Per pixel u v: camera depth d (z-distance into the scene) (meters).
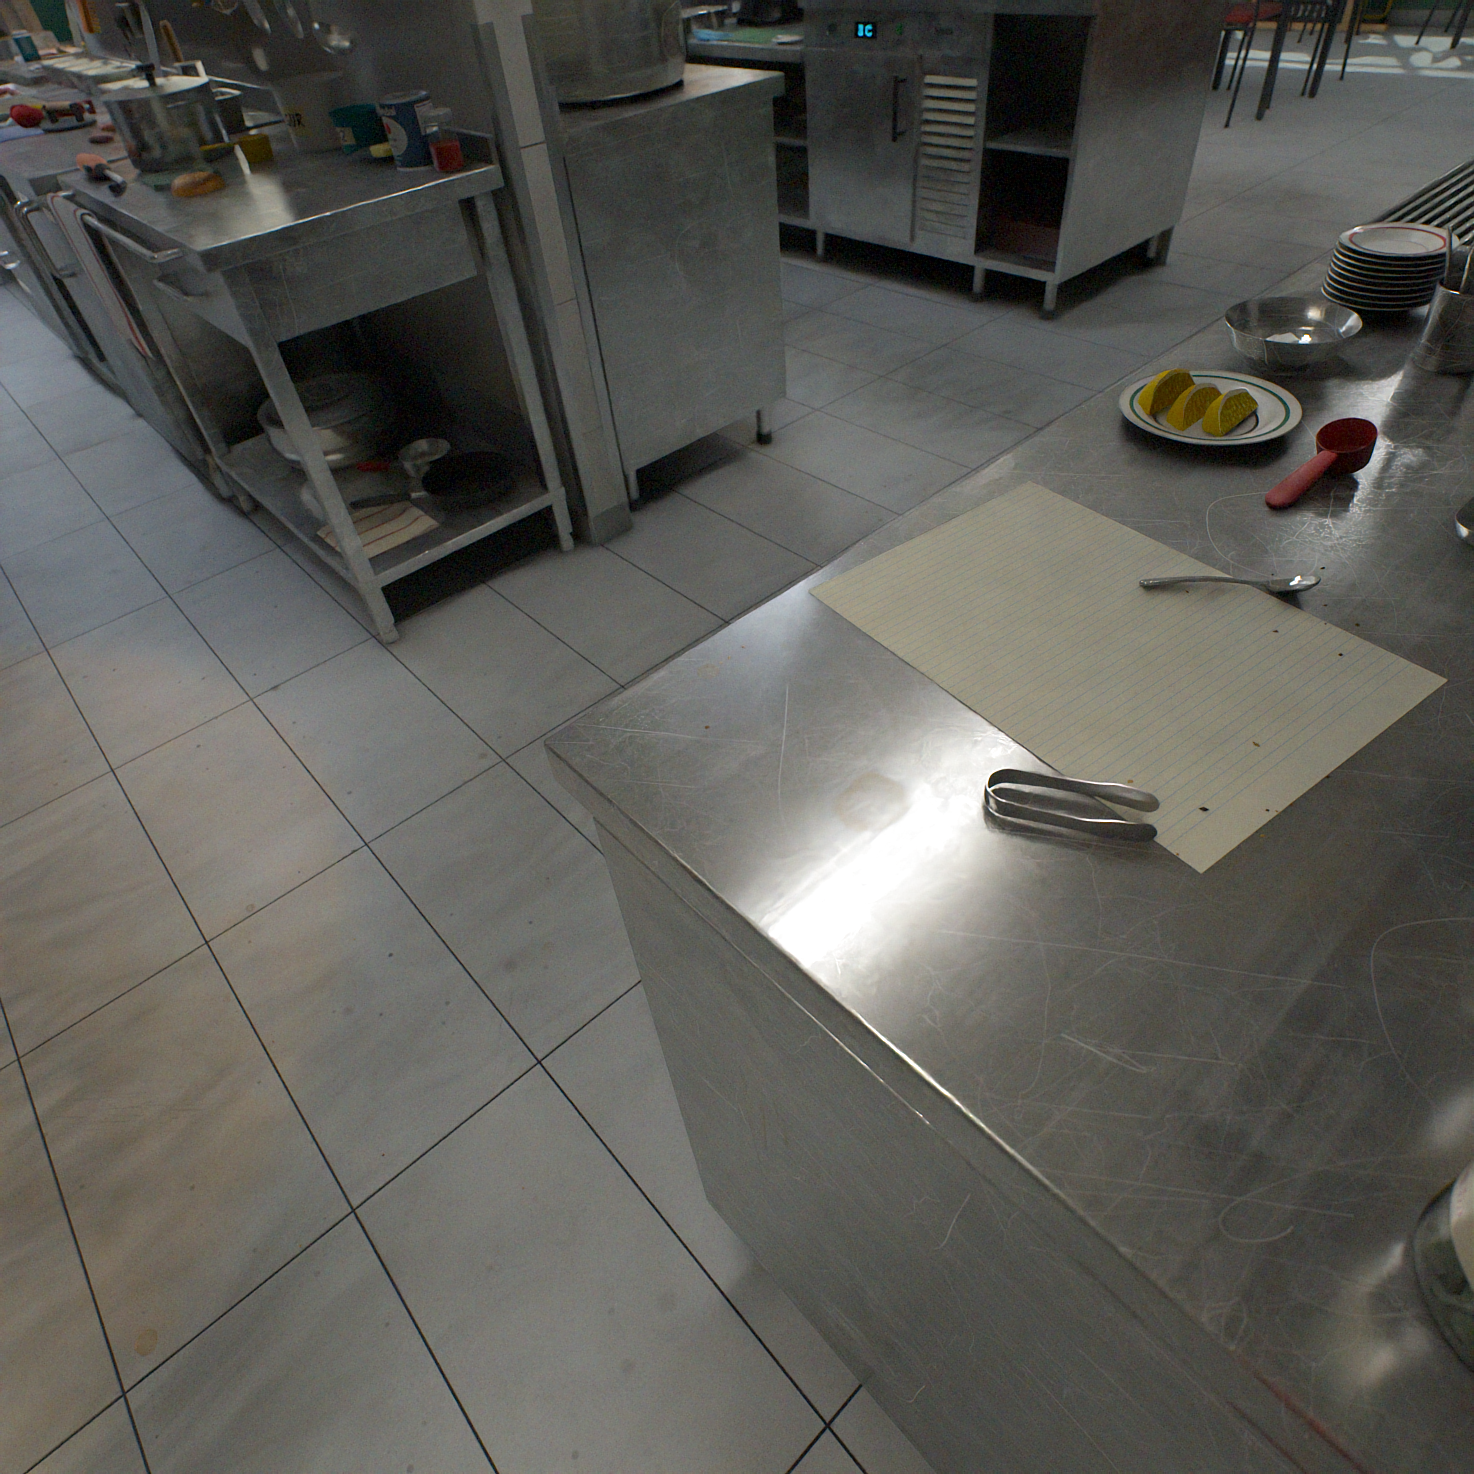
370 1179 1.282
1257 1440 0.355
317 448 1.854
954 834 0.517
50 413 3.419
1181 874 0.484
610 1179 1.253
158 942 1.611
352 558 2.015
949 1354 0.625
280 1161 1.312
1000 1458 0.667
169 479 2.930
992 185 3.147
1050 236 3.098
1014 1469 0.653
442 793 1.812
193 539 2.636
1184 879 0.482
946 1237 0.505
